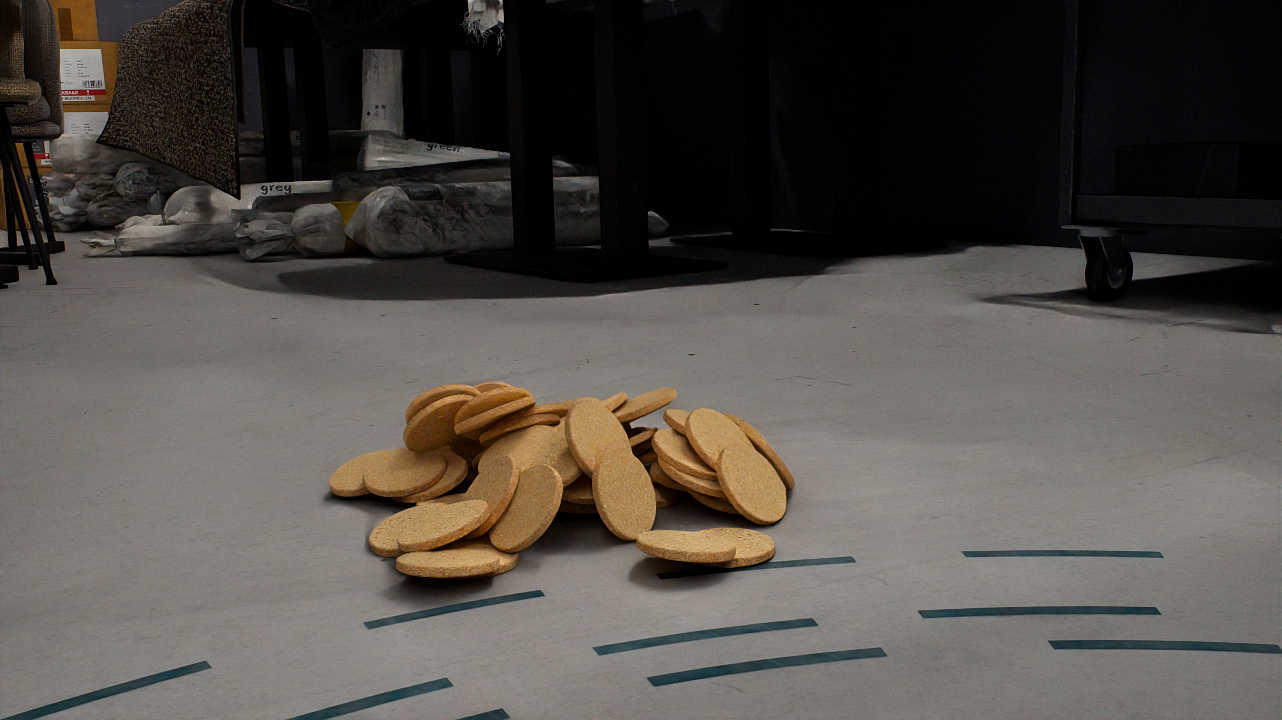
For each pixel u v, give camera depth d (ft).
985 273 8.196
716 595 2.522
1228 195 6.040
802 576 2.618
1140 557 2.677
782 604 2.464
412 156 13.231
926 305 6.734
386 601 2.540
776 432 3.911
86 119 16.574
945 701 2.022
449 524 2.738
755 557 2.682
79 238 14.395
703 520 3.024
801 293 7.408
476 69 15.150
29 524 3.147
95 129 16.651
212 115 12.267
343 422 4.230
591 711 2.022
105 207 15.782
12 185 10.160
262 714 2.044
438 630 2.380
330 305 7.461
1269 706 1.973
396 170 12.225
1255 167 6.068
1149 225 6.308
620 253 8.774
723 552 2.595
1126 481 3.258
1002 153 10.276
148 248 11.565
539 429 3.111
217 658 2.276
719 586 2.573
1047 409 4.129
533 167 9.840
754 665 2.178
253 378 5.106
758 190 11.142
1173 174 6.284
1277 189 6.194
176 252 11.630
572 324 6.391
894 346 5.450
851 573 2.628
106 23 17.913
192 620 2.466
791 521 2.997
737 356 5.308
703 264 8.894
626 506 2.873
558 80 16.223
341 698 2.096
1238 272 7.857
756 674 2.144
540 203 9.918
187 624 2.446
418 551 2.688
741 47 10.922
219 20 11.729
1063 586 2.519
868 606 2.441
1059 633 2.283
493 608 2.485
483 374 5.052
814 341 5.644
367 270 9.580
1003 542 2.800
